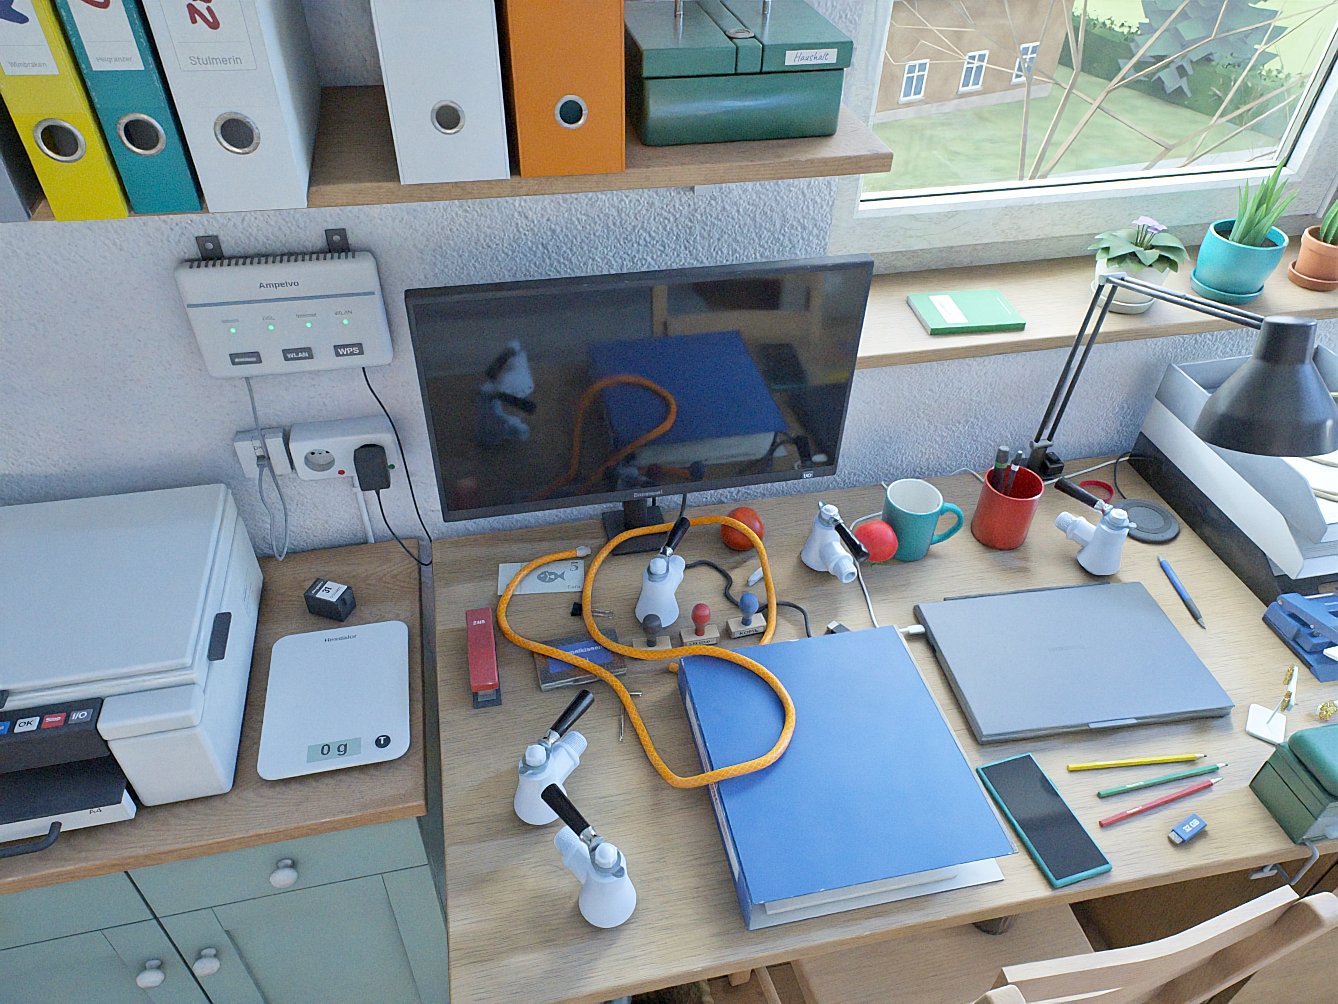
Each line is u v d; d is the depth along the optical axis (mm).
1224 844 1069
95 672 1001
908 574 1376
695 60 884
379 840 1157
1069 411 1590
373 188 849
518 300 1057
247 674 1213
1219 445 1073
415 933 1314
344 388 1274
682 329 1127
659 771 1097
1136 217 1589
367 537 1433
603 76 825
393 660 1236
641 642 1242
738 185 1208
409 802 1102
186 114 741
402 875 1216
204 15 703
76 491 1289
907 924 990
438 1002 1457
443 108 838
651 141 925
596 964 950
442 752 1131
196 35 710
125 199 779
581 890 978
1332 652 1183
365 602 1336
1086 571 1390
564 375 1133
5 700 978
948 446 1583
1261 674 1254
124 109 735
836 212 1463
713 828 1064
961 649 1241
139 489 1307
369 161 884
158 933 1179
